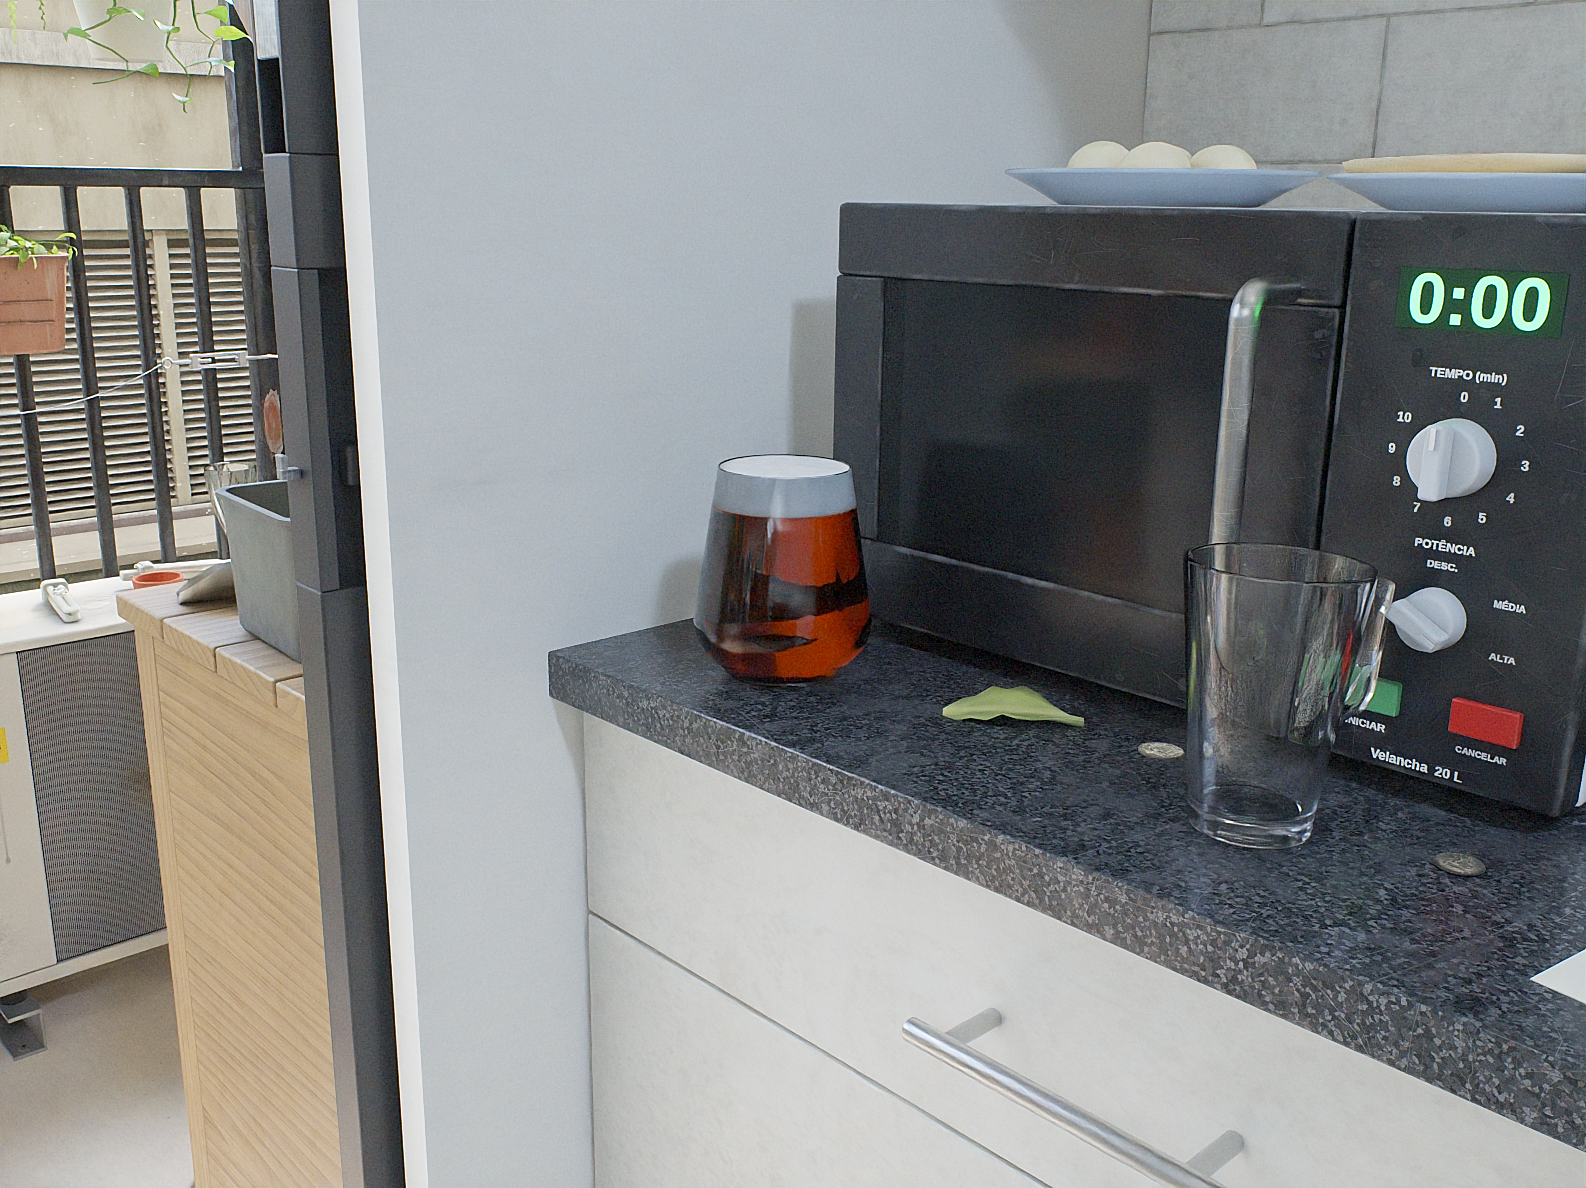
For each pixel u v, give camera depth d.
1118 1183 0.662
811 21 0.943
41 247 2.124
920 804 0.685
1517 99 0.991
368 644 0.864
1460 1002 0.519
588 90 0.841
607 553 0.917
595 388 0.886
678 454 0.940
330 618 0.844
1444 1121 0.541
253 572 1.092
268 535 1.052
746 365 0.964
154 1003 2.185
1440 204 0.717
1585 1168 0.505
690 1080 0.902
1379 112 1.060
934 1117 0.750
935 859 0.684
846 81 0.974
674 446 0.937
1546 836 0.656
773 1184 0.857
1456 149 1.026
